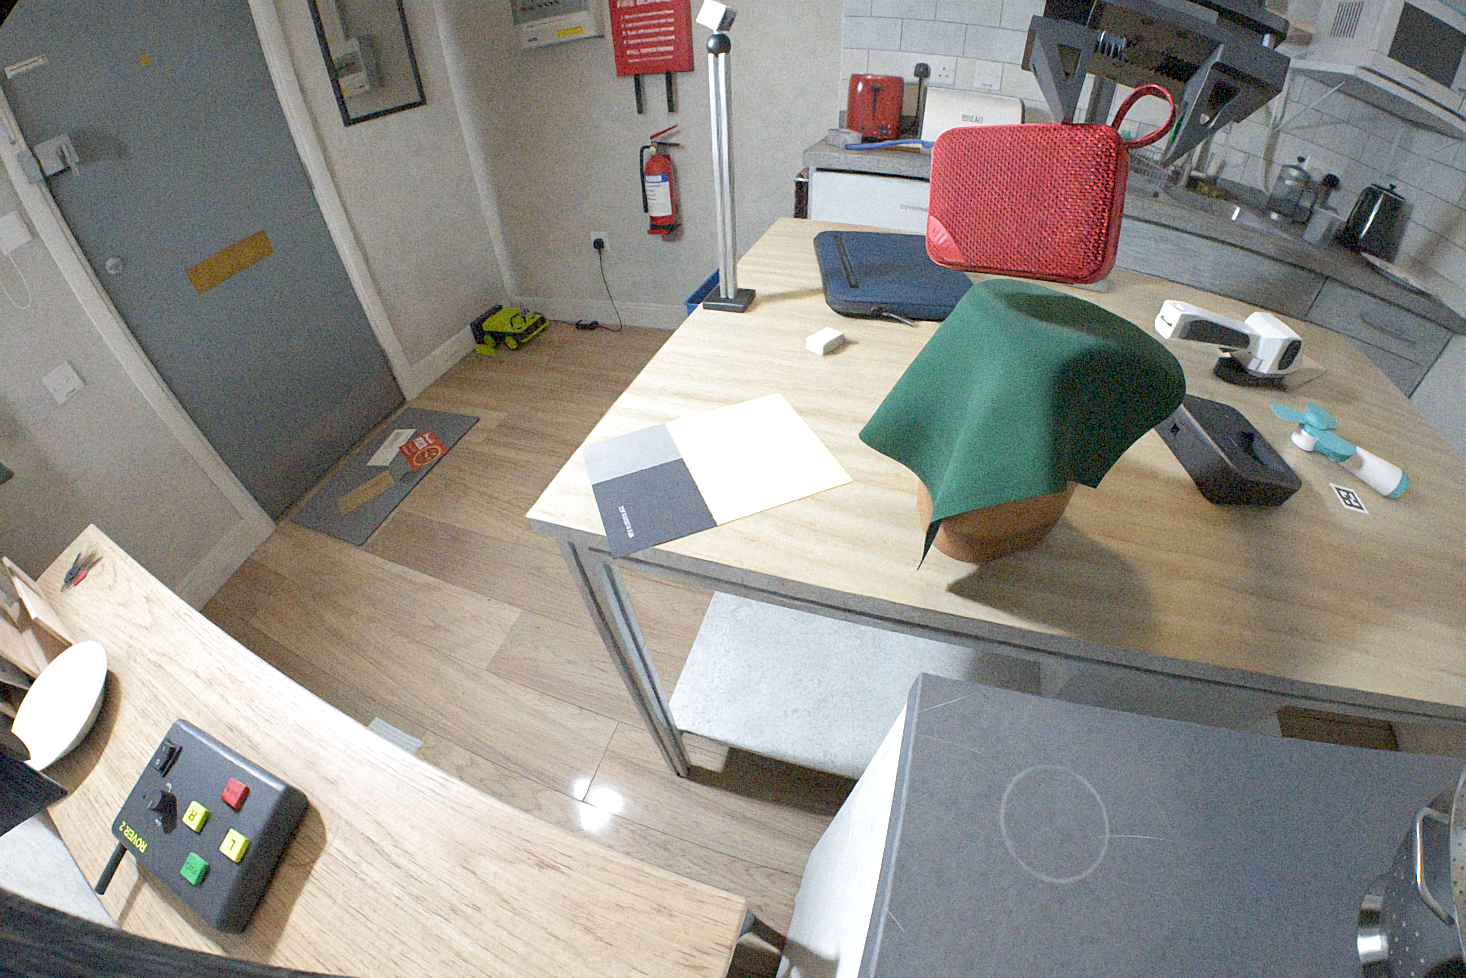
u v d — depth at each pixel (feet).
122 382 3.119
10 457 2.251
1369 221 3.076
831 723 2.823
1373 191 2.894
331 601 4.318
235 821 0.723
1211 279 3.437
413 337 6.538
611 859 0.823
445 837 0.832
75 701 0.897
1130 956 0.539
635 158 6.000
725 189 1.863
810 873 2.159
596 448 1.555
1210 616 1.063
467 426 6.165
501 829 0.851
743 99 5.159
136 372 3.200
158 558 3.716
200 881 0.630
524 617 4.223
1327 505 1.310
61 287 2.389
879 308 2.069
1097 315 0.919
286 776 0.881
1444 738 2.304
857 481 1.427
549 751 3.425
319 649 3.946
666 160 5.697
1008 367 0.830
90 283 2.597
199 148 3.141
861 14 4.164
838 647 3.163
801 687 2.986
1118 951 0.548
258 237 4.047
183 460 3.858
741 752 3.428
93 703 0.853
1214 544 1.221
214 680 1.025
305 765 0.903
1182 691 2.325
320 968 0.633
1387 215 2.914
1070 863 0.648
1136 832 0.664
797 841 3.001
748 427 1.605
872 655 3.115
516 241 7.373
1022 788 0.739
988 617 1.109
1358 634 0.969
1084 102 4.080
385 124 5.009
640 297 7.556
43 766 0.713
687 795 3.224
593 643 4.050
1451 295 2.599
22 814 0.224
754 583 1.260
